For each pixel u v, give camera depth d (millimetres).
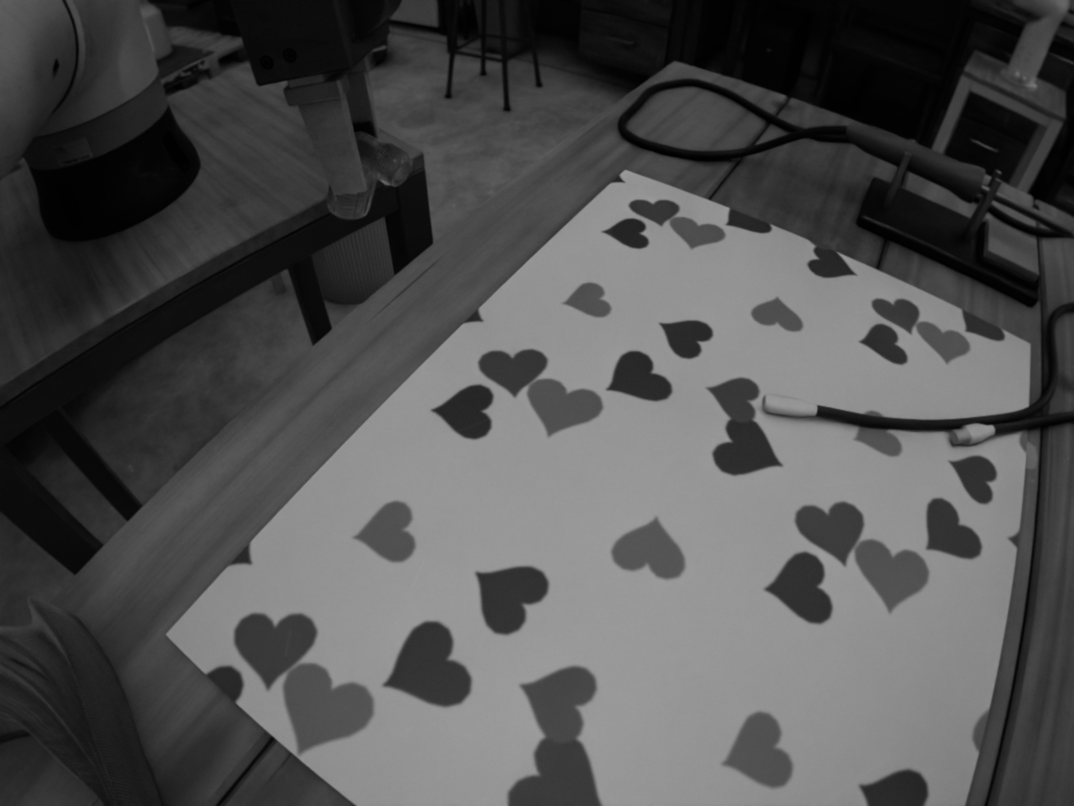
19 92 252
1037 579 291
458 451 341
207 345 1578
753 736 248
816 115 626
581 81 2616
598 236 463
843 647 272
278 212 466
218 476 329
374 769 238
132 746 228
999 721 244
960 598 285
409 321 406
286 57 304
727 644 275
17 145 268
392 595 289
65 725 206
